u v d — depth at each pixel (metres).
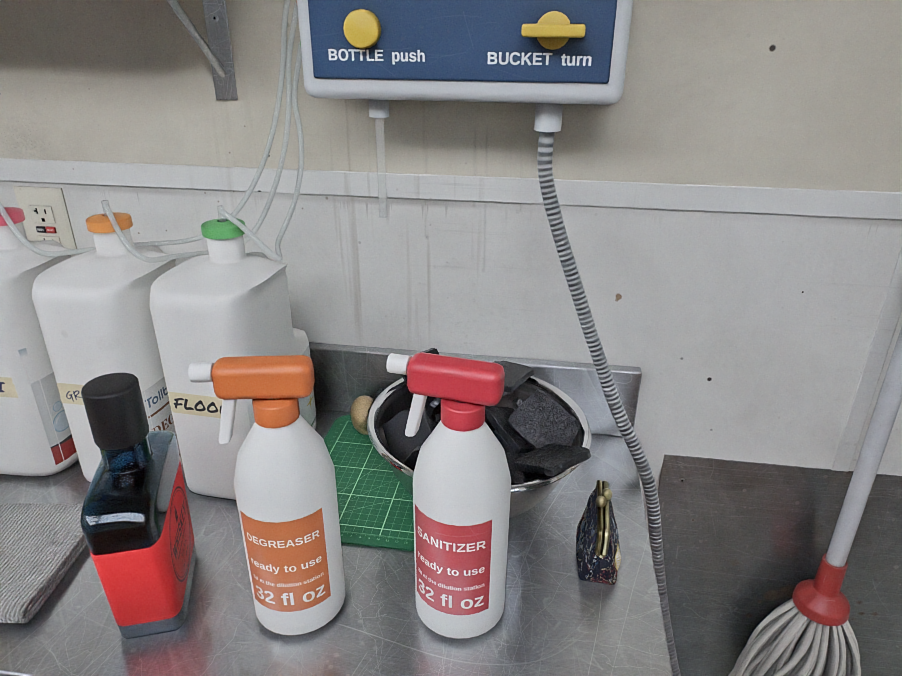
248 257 0.717
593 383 0.842
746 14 0.668
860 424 0.838
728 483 0.906
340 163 0.799
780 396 0.841
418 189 0.794
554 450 0.677
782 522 0.919
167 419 0.762
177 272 0.689
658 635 0.585
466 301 0.851
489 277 0.832
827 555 0.866
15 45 0.798
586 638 0.582
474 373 0.492
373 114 0.684
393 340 0.893
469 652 0.568
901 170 0.708
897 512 0.884
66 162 0.850
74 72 0.801
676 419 0.878
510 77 0.617
